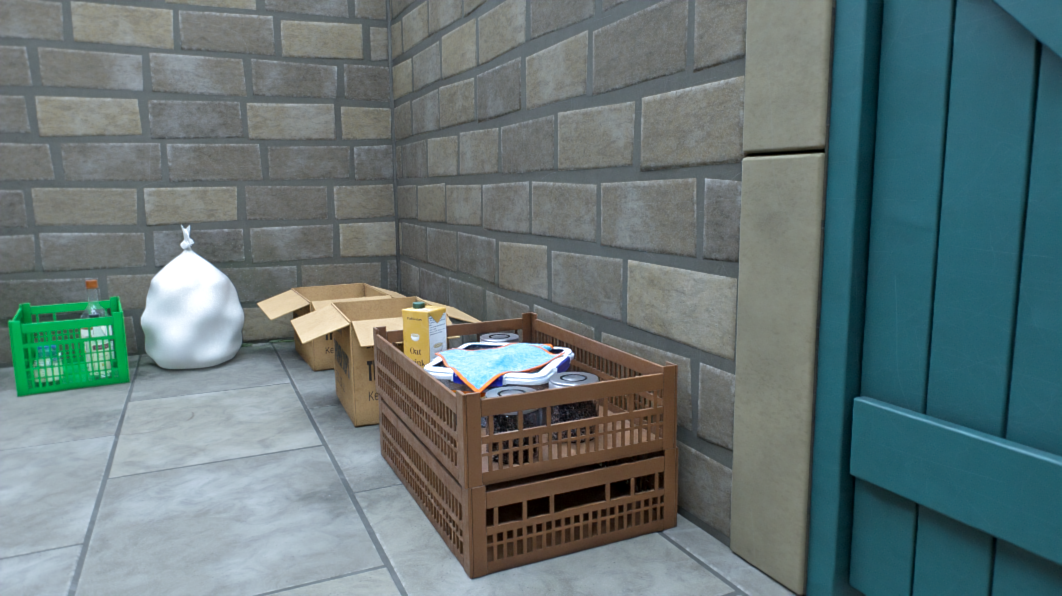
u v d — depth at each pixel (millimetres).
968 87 822
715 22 1164
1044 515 761
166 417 1978
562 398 1173
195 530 1325
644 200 1387
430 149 2580
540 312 1848
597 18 1495
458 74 2268
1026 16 741
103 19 2532
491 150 2066
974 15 810
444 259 2530
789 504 1084
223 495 1474
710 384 1243
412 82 2726
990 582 846
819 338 1020
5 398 2175
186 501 1447
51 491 1502
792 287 1046
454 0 2248
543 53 1727
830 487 1022
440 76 2426
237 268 2825
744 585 1121
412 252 2892
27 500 1460
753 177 1101
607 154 1497
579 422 1193
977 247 827
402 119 2883
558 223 1720
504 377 1333
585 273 1620
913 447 896
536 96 1778
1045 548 762
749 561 1176
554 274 1761
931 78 862
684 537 1274
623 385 1220
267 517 1374
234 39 2713
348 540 1282
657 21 1308
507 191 1982
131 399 2155
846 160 956
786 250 1051
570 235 1670
